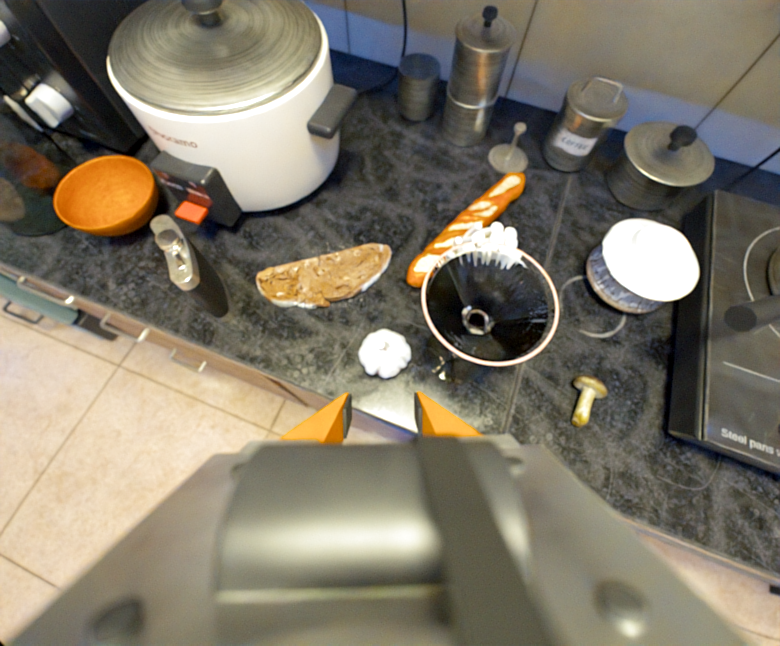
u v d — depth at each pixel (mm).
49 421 1189
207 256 486
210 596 51
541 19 511
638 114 572
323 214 518
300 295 454
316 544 53
